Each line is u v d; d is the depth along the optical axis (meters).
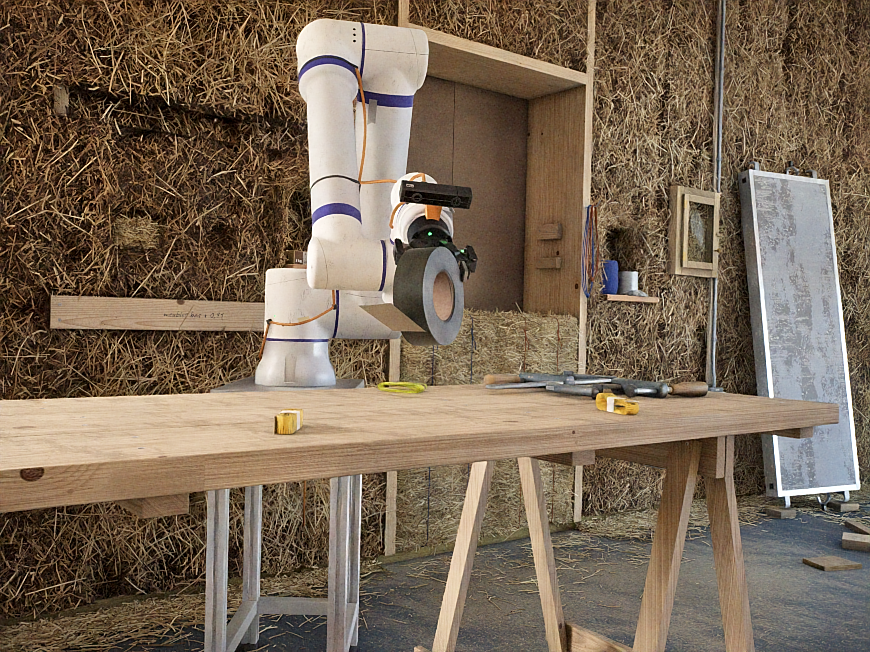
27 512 2.382
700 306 4.197
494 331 3.372
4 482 0.734
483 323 3.349
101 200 2.462
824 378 4.339
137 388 2.583
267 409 1.255
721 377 4.379
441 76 3.623
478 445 1.061
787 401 1.627
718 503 1.466
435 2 3.250
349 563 2.312
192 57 2.687
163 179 2.604
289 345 2.042
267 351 2.071
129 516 2.547
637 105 3.926
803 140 4.610
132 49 2.525
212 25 2.718
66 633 2.392
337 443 0.938
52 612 2.418
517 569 3.143
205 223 2.661
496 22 3.407
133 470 0.801
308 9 2.869
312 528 2.944
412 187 1.446
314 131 1.748
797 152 4.641
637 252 4.081
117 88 2.503
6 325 2.351
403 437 0.995
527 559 3.279
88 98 2.574
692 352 4.184
